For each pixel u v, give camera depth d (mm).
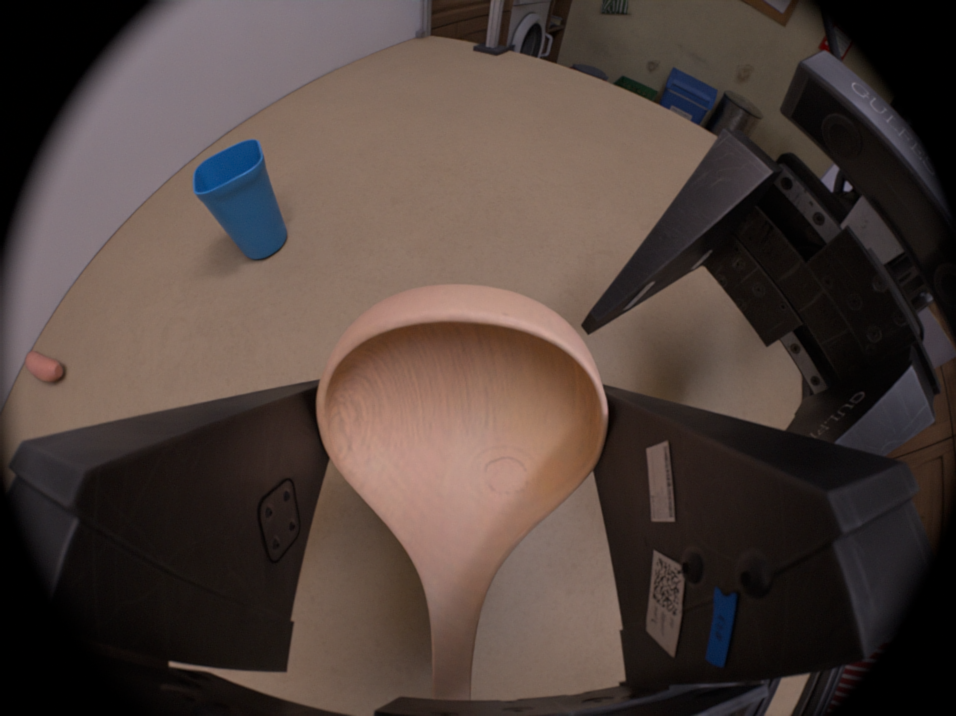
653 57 1603
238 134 384
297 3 317
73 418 196
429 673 172
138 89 209
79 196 213
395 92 444
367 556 201
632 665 56
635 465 72
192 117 314
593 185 375
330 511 210
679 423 57
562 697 55
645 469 67
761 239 119
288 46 370
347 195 330
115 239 288
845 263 85
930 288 56
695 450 50
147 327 246
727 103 1423
